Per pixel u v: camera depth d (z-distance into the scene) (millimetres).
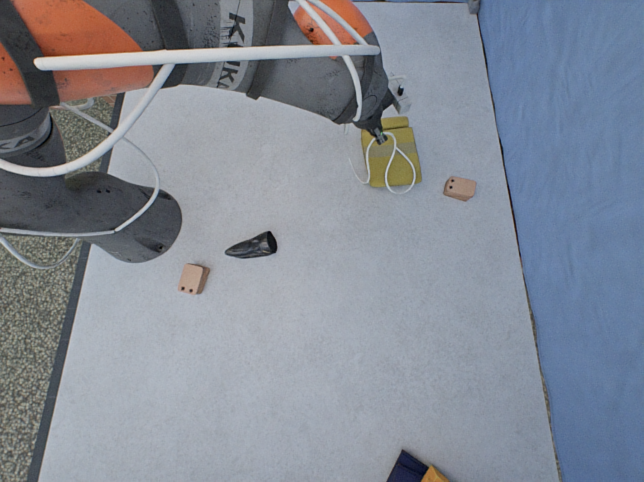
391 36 985
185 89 915
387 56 962
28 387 1495
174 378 694
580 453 600
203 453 655
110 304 737
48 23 173
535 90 728
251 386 692
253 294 750
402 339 726
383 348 720
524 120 776
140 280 755
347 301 749
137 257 737
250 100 908
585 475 591
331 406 684
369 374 704
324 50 191
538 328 731
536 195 731
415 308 747
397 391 695
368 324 735
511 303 754
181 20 228
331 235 795
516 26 809
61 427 663
